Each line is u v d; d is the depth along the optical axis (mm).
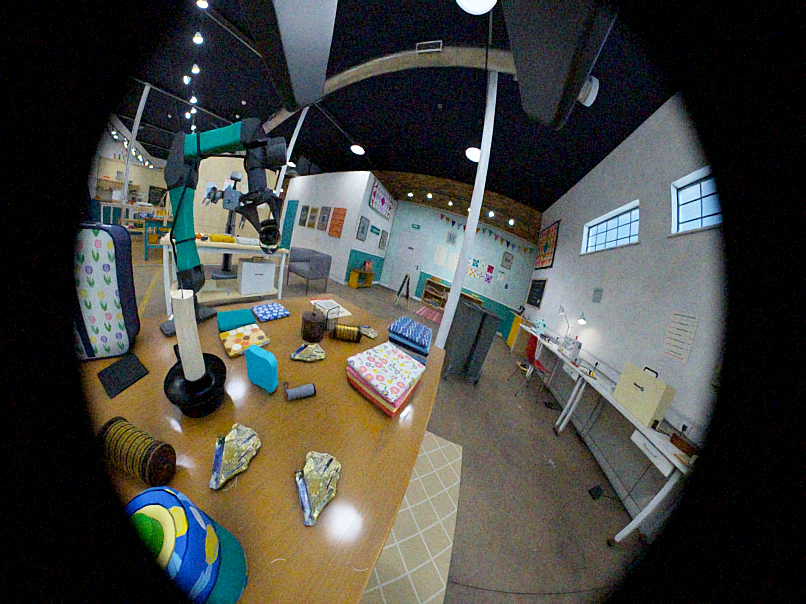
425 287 5707
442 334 1639
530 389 2089
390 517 143
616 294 1042
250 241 1298
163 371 98
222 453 99
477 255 5182
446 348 2129
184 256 188
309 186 5011
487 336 1799
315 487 142
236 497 74
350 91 2376
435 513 553
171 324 169
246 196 262
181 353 105
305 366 376
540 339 2260
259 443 153
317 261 2950
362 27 985
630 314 761
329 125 3662
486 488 697
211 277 1410
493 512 532
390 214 5869
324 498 134
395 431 301
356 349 547
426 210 5717
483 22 629
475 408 1520
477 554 324
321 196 4770
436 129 3137
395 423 321
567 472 651
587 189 1716
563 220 2751
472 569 260
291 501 115
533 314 3803
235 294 1280
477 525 473
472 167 4058
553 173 2400
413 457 252
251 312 439
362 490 172
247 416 181
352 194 4284
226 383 200
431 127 3125
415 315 4184
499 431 1225
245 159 235
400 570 275
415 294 6101
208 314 298
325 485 151
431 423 1233
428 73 1713
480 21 632
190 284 210
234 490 79
